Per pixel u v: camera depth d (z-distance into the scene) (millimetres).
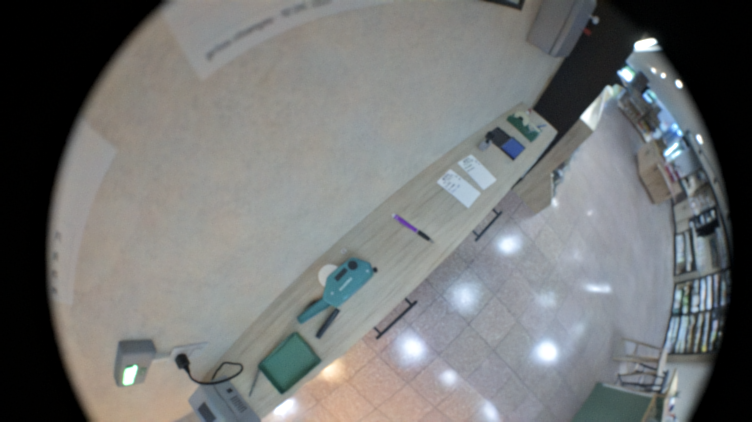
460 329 1420
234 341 499
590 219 1636
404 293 539
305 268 543
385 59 189
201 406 326
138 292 134
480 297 1469
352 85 200
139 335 153
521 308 1448
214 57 67
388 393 1319
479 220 583
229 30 54
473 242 1558
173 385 310
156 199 112
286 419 1241
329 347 507
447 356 1379
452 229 576
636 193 1806
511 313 1441
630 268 1517
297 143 222
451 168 621
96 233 50
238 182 196
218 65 76
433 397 1310
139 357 140
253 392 467
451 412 1278
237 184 196
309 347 495
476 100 447
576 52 380
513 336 1402
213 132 125
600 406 966
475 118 553
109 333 85
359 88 211
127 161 60
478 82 368
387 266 553
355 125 269
